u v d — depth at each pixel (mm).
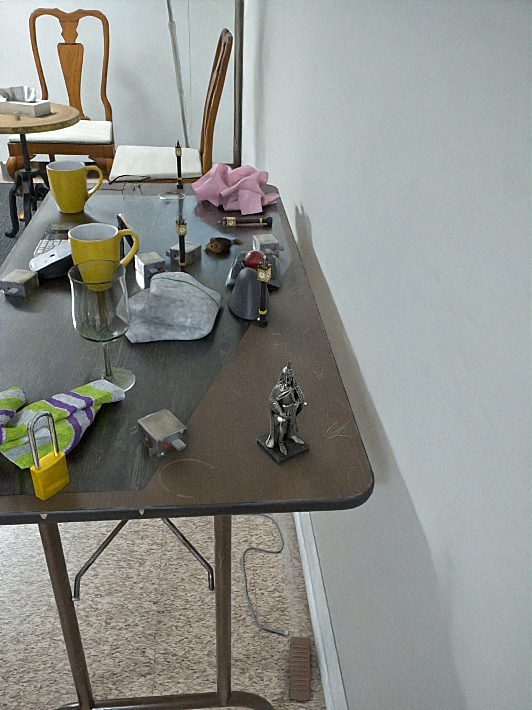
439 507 698
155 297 1016
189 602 1470
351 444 829
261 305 1064
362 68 1000
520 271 511
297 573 1550
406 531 816
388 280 878
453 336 651
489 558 576
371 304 969
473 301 601
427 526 738
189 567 1554
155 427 800
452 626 667
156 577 1525
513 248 522
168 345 1023
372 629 996
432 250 707
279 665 1347
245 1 3540
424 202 730
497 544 559
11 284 1134
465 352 621
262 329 1078
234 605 1467
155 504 728
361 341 1035
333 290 1254
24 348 1000
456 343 643
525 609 512
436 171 691
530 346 497
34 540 1607
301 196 1642
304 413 882
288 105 1858
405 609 826
